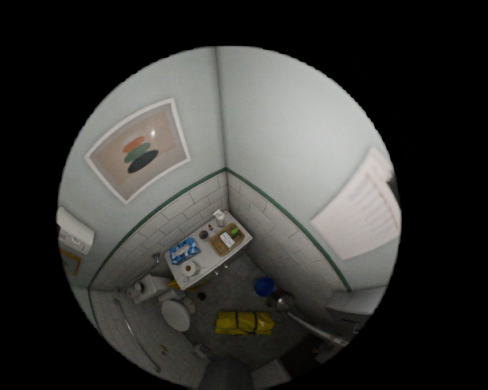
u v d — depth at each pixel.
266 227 0.570
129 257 0.426
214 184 0.584
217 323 0.714
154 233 0.500
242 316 0.819
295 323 0.723
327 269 0.261
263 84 0.080
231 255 0.687
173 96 0.114
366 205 0.067
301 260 0.420
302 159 0.187
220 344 0.664
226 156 0.463
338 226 0.168
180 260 0.607
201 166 0.433
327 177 0.152
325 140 0.100
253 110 0.177
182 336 0.670
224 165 0.520
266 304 0.986
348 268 0.151
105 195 0.167
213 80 0.111
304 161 0.186
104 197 0.166
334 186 0.145
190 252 0.626
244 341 0.685
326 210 0.192
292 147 0.188
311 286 0.416
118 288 0.411
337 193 0.144
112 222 0.243
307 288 0.468
